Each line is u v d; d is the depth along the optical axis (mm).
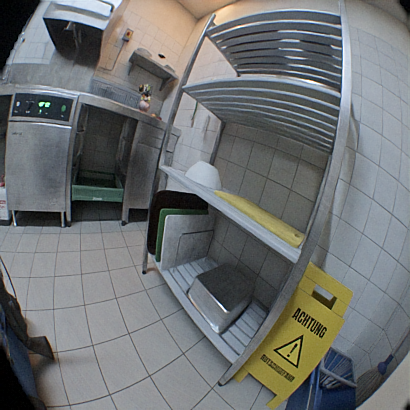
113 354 344
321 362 342
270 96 417
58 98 348
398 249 286
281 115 503
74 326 299
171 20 1092
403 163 258
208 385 419
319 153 596
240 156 894
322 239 588
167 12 984
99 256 729
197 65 1211
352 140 472
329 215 569
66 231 658
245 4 819
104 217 1098
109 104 701
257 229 384
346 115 211
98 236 865
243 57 687
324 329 358
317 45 333
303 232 654
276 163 749
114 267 744
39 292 226
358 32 258
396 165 296
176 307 750
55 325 216
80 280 500
